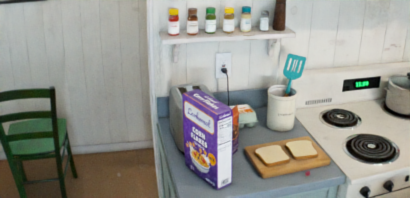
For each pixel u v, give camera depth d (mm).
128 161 2947
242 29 1752
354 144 1784
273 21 1814
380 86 2166
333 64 2088
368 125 1910
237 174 1475
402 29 2184
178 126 1524
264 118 1886
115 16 2717
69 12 2569
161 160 1816
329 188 1567
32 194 2395
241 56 1878
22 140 2194
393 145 1752
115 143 3022
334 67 2096
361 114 2008
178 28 1641
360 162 1619
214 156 1333
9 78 2522
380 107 2095
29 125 2353
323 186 1498
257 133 1758
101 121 2925
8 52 2464
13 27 2428
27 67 2558
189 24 1645
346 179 1529
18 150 2099
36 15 2474
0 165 2604
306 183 1462
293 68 1819
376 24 2106
